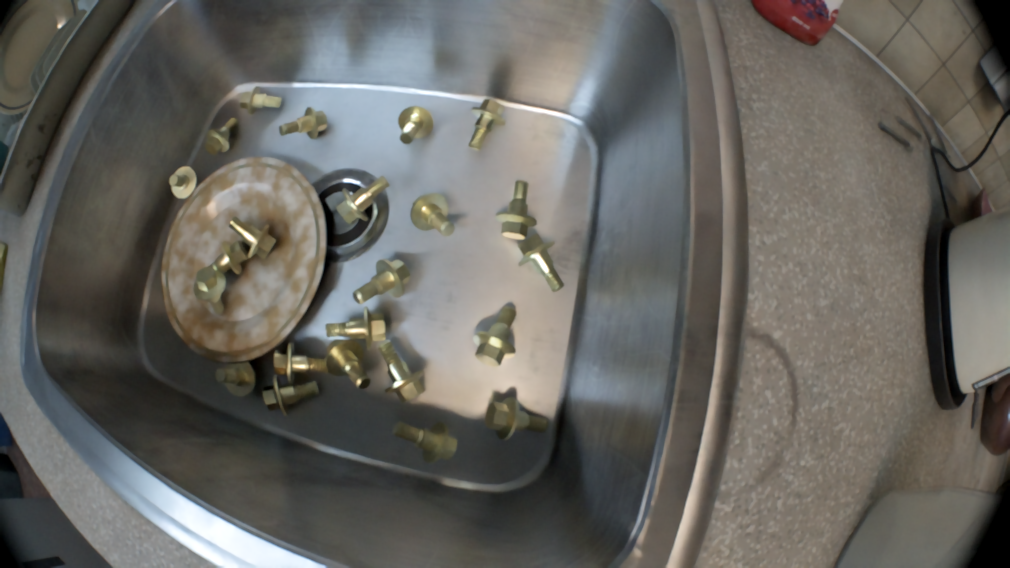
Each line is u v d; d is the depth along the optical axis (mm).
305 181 356
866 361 178
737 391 171
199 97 364
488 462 324
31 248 180
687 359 175
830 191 203
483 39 324
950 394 152
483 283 358
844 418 170
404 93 401
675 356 177
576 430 287
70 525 326
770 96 217
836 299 186
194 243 351
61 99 199
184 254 343
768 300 185
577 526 210
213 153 368
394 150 385
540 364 344
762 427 170
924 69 196
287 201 356
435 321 350
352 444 324
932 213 210
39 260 176
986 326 101
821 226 196
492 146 388
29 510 217
